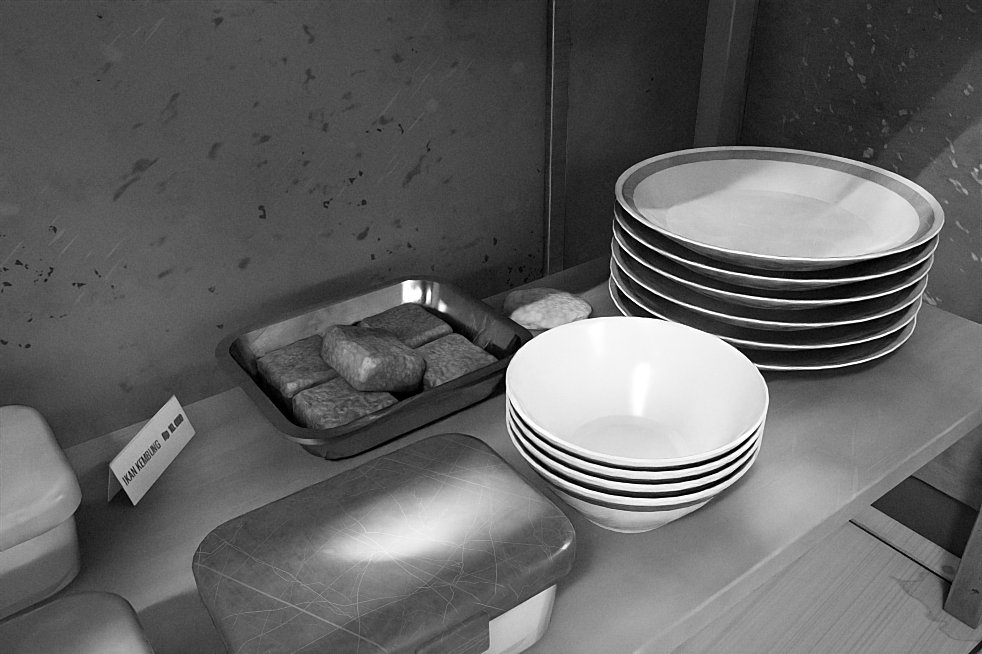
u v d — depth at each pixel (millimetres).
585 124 957
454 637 330
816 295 586
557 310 657
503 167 908
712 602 419
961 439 759
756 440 422
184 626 408
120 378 737
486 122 870
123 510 482
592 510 425
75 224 663
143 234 699
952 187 696
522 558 356
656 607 414
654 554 445
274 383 555
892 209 610
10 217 633
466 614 335
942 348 624
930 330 648
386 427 514
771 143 827
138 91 653
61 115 626
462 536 368
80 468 517
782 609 760
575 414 491
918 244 524
